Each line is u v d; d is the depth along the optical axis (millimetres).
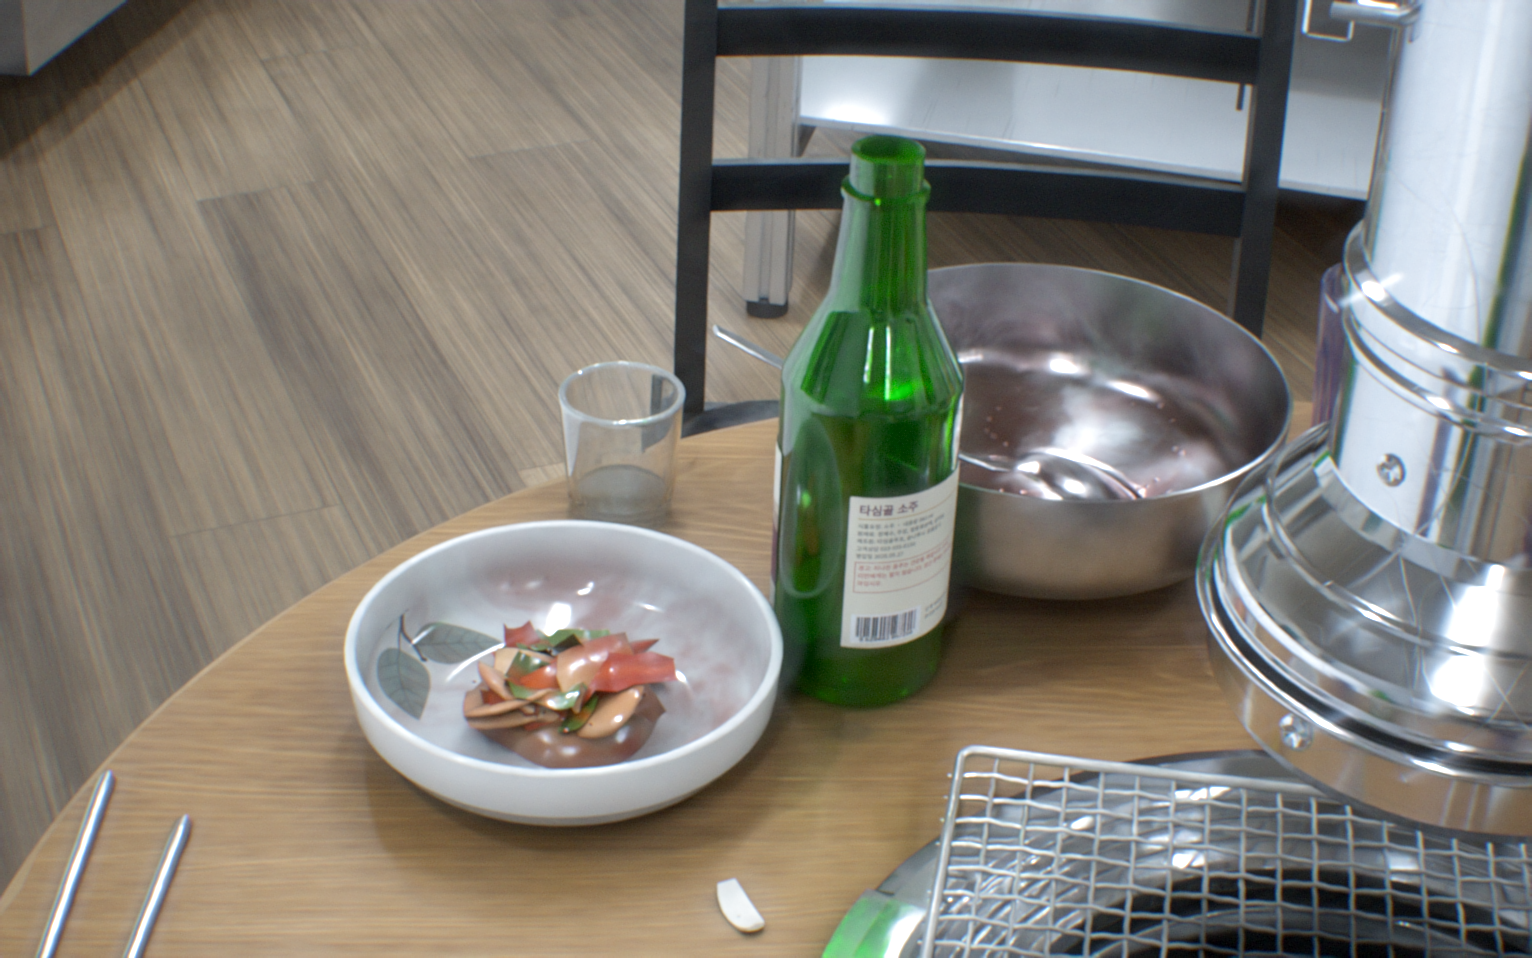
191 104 3168
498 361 2581
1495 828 565
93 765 1961
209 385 2514
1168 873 789
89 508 2299
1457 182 518
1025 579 892
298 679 880
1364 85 2770
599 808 790
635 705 830
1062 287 1037
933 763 855
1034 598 946
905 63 2744
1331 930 822
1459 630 555
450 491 2354
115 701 2038
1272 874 818
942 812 831
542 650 882
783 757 854
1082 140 2575
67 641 2109
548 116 3159
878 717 876
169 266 2750
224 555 2240
